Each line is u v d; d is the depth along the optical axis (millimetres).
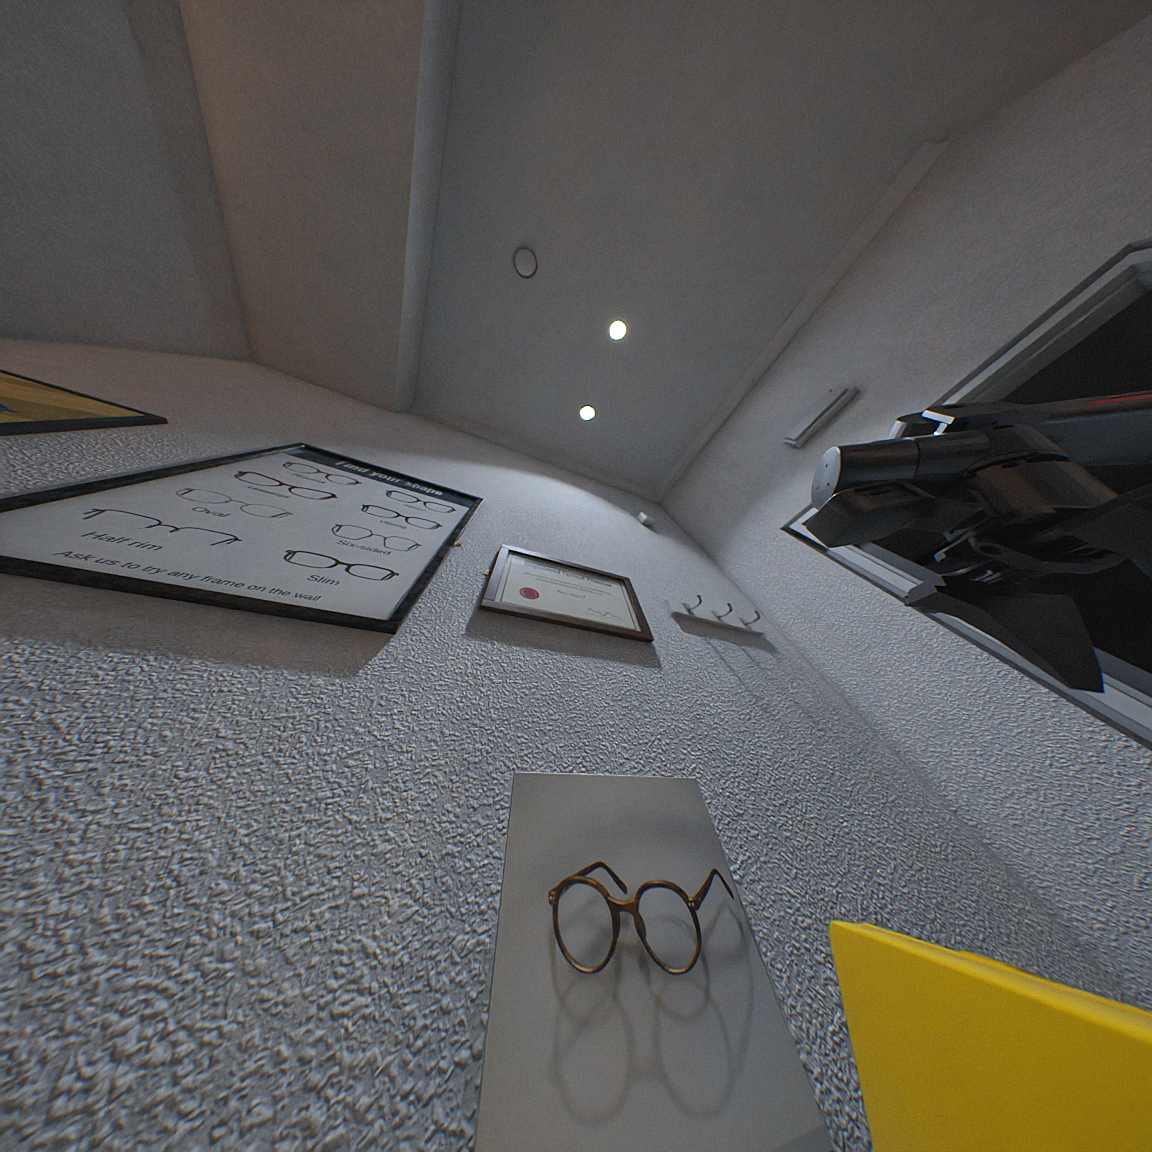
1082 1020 66
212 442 664
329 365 1326
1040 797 486
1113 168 679
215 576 391
